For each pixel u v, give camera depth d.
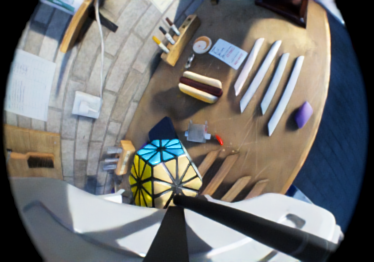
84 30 0.172
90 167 0.432
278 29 0.222
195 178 0.097
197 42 0.364
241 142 0.278
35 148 0.134
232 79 0.303
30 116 0.102
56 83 0.172
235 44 0.303
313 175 0.568
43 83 0.125
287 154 0.209
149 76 0.476
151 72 0.472
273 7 0.205
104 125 0.415
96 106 0.321
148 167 0.085
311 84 0.172
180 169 0.092
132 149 0.465
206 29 0.362
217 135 0.306
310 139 0.173
